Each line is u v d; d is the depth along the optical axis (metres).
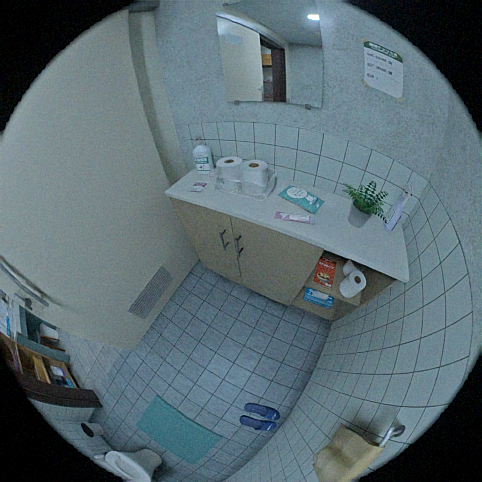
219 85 0.492
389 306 0.440
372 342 0.436
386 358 0.298
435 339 0.133
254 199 0.647
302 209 0.593
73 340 0.924
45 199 0.281
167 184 0.876
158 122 0.670
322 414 0.385
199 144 0.697
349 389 0.372
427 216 0.317
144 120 0.551
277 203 0.623
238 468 0.318
